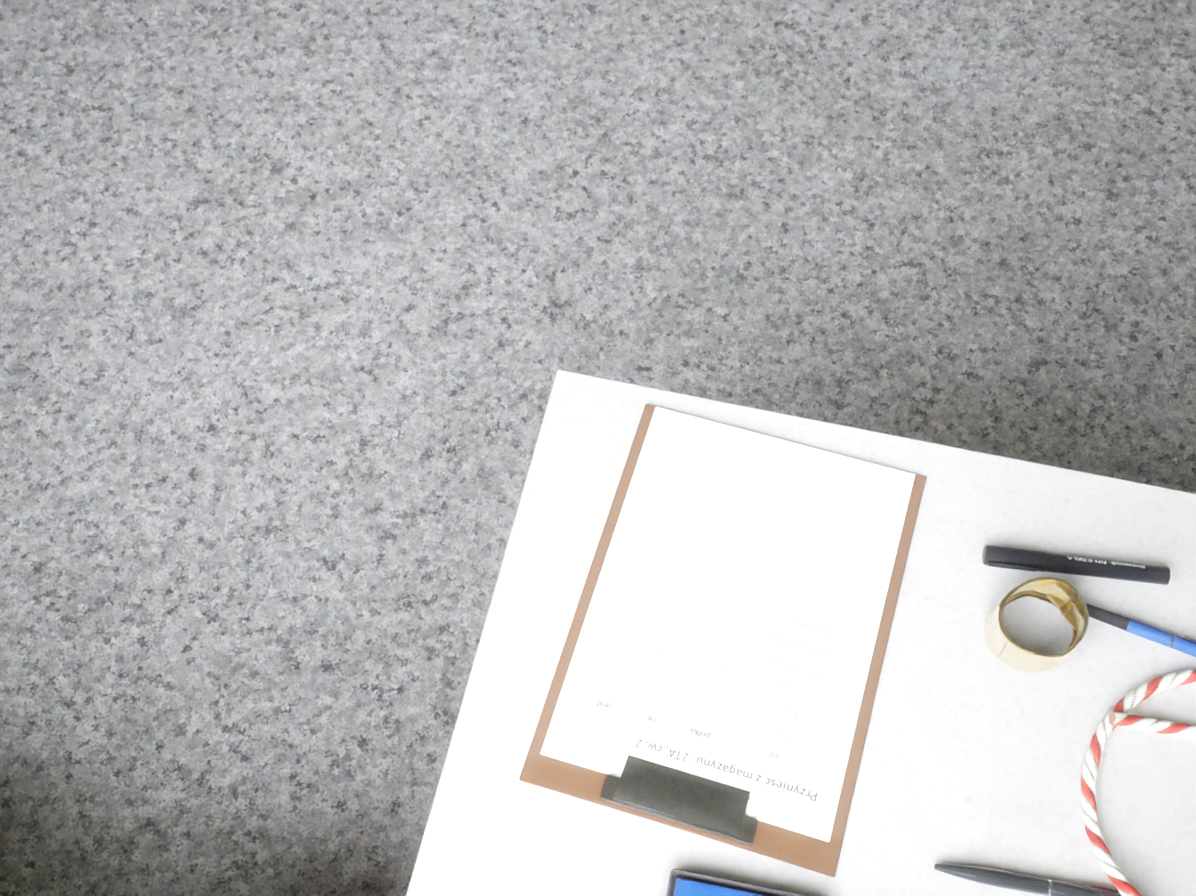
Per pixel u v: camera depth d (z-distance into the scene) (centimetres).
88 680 194.8
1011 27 243.2
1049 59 240.3
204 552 202.6
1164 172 230.6
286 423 211.3
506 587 118.9
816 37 242.5
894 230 226.1
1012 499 122.4
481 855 109.7
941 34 242.7
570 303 220.3
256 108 235.8
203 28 242.6
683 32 243.0
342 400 213.0
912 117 235.5
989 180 230.1
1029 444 210.2
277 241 224.9
